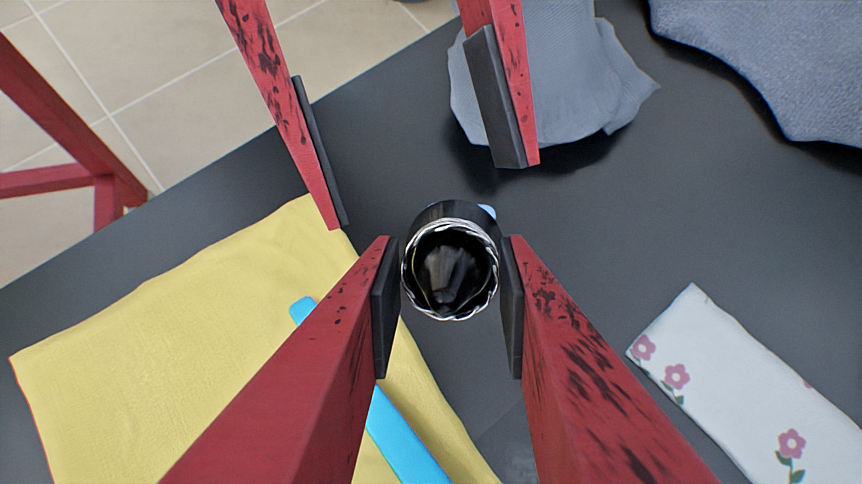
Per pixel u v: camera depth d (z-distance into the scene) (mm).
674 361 273
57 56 1185
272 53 109
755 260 299
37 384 252
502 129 128
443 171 309
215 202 294
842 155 329
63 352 257
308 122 113
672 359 273
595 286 288
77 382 253
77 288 272
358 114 320
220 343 264
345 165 307
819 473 256
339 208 117
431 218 147
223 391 256
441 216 145
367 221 295
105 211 836
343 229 292
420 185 305
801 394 269
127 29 1223
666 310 283
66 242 1028
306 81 1198
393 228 294
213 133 1135
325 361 76
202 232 287
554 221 301
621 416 63
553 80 279
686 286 291
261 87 109
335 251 285
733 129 332
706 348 275
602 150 321
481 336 274
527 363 96
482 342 273
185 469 56
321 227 290
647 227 303
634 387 68
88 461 242
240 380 259
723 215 309
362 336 93
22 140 1103
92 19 1228
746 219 308
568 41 276
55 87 1155
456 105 296
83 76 1169
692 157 322
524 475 251
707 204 311
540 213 302
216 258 279
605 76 292
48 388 252
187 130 1134
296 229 289
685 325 280
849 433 262
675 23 346
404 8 1295
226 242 283
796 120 325
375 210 297
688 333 278
